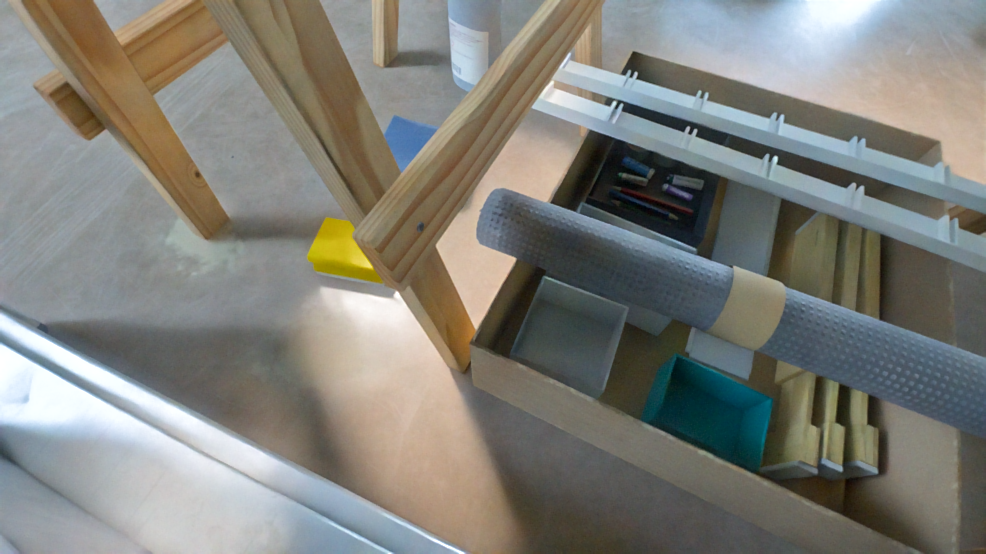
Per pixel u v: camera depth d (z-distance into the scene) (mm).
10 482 265
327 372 492
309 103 225
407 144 670
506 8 880
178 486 298
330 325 521
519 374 379
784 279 557
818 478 438
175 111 711
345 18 854
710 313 344
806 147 485
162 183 461
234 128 692
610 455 451
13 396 327
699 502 429
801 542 396
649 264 352
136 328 515
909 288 462
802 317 328
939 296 417
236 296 539
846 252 503
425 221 313
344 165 256
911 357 313
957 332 526
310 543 282
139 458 307
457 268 564
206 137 681
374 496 428
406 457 447
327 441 454
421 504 425
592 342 508
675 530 416
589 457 449
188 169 483
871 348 318
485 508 424
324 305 535
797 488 433
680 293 347
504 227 378
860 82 773
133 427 317
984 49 839
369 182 278
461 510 423
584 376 487
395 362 499
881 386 322
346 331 518
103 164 649
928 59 813
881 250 537
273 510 292
